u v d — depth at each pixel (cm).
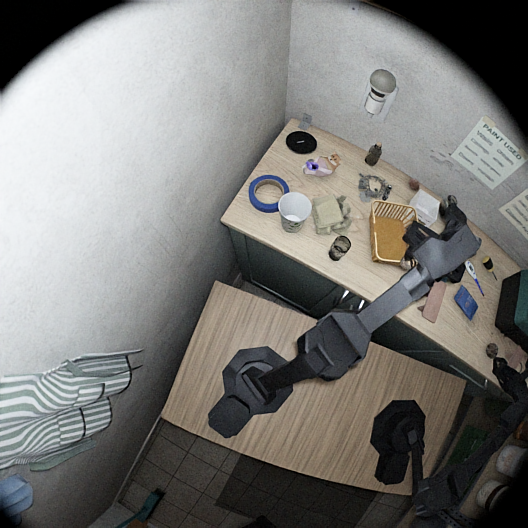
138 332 73.5
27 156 20.7
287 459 82.7
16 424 30.1
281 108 78.9
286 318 89.8
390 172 79.5
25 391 30.8
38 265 30.9
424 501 40.3
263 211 78.4
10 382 26.8
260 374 69.6
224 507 141.9
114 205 40.3
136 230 50.0
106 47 19.5
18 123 17.0
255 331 89.7
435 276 39.4
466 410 133.2
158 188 49.1
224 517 140.6
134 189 42.8
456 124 48.8
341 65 53.8
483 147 48.0
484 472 88.1
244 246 98.7
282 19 42.4
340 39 45.3
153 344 88.5
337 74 57.7
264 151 89.0
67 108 21.6
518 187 48.5
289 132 83.2
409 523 120.9
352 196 78.6
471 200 68.5
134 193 43.4
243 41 39.4
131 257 53.2
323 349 47.5
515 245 67.1
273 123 81.0
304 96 72.5
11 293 27.8
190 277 90.4
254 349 87.9
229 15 30.4
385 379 85.1
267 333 89.4
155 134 38.9
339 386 85.7
